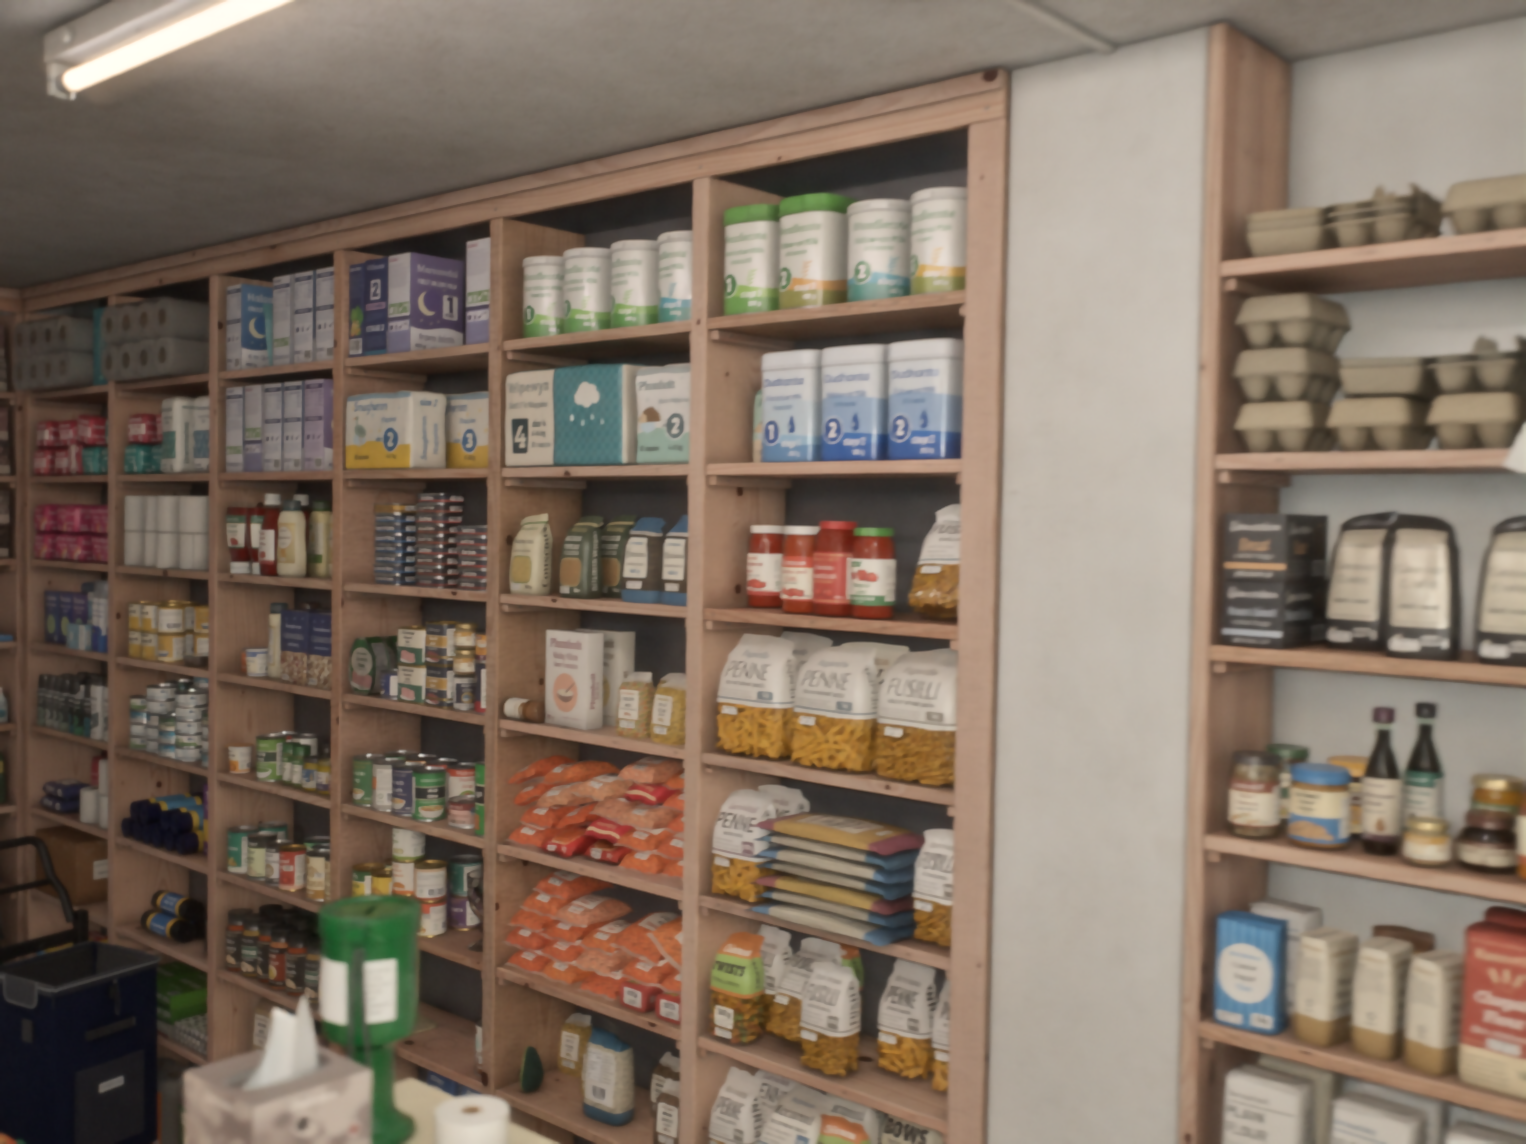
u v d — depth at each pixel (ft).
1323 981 6.198
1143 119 6.644
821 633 8.862
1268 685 6.971
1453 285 6.465
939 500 8.272
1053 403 6.977
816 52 6.898
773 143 8.067
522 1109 9.696
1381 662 5.953
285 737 12.030
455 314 10.732
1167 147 6.569
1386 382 5.986
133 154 9.102
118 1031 12.427
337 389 11.001
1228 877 6.701
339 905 4.707
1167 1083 6.640
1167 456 6.592
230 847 12.287
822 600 7.931
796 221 8.015
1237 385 6.578
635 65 7.143
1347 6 6.174
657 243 8.821
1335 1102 6.193
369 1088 4.168
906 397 7.548
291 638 11.600
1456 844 6.360
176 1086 13.337
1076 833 6.931
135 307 12.955
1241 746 6.758
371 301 10.756
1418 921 6.606
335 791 11.106
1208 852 6.499
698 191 8.459
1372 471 6.364
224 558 12.327
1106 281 6.781
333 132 8.495
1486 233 5.665
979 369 7.201
